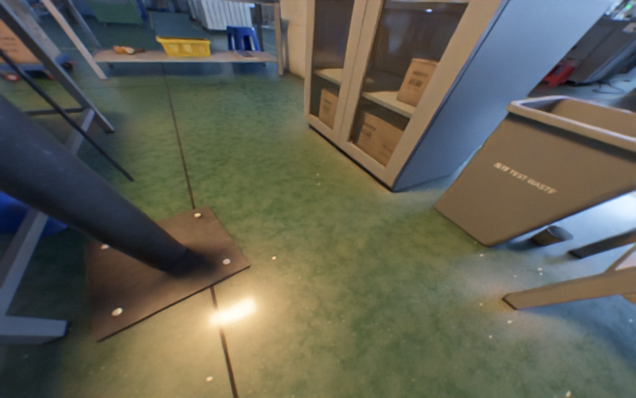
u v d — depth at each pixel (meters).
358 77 0.846
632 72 3.830
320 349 0.509
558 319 0.604
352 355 0.504
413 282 0.657
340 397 0.448
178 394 0.433
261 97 1.884
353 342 0.525
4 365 0.447
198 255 0.661
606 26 2.928
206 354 0.486
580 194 0.501
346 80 0.915
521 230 0.651
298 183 0.989
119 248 0.483
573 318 0.609
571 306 0.635
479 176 0.691
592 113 0.606
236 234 0.744
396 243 0.766
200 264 0.639
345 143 1.110
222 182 0.954
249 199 0.883
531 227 0.625
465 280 0.675
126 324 0.509
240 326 0.533
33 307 0.531
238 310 0.560
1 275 0.436
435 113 0.632
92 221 0.391
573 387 0.489
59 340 0.485
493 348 0.537
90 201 0.367
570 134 0.474
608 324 0.603
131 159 1.036
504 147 0.595
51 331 0.463
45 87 1.682
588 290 0.452
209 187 0.922
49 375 0.440
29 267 0.605
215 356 0.484
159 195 0.862
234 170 1.029
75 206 0.355
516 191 0.616
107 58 1.842
